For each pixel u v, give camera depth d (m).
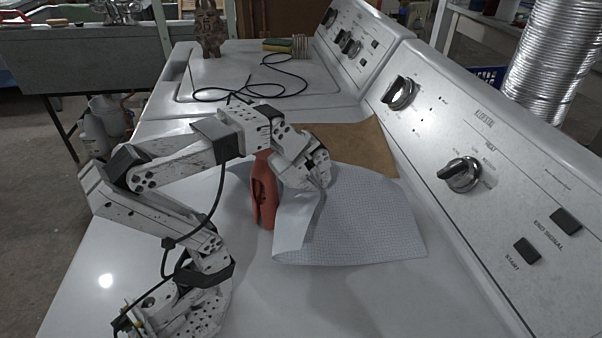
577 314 0.340
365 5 1.069
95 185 0.248
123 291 0.438
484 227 0.458
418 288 0.447
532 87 0.542
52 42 1.680
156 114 0.824
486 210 0.464
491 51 4.166
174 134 0.297
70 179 2.042
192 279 0.361
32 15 1.910
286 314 0.415
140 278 0.454
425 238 0.518
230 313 0.415
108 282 0.449
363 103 0.853
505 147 0.468
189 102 0.888
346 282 0.453
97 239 0.508
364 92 0.874
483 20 1.803
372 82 0.860
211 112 0.836
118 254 0.486
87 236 0.513
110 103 2.178
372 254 0.486
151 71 1.851
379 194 0.540
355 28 1.032
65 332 0.394
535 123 0.462
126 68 1.818
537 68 0.526
